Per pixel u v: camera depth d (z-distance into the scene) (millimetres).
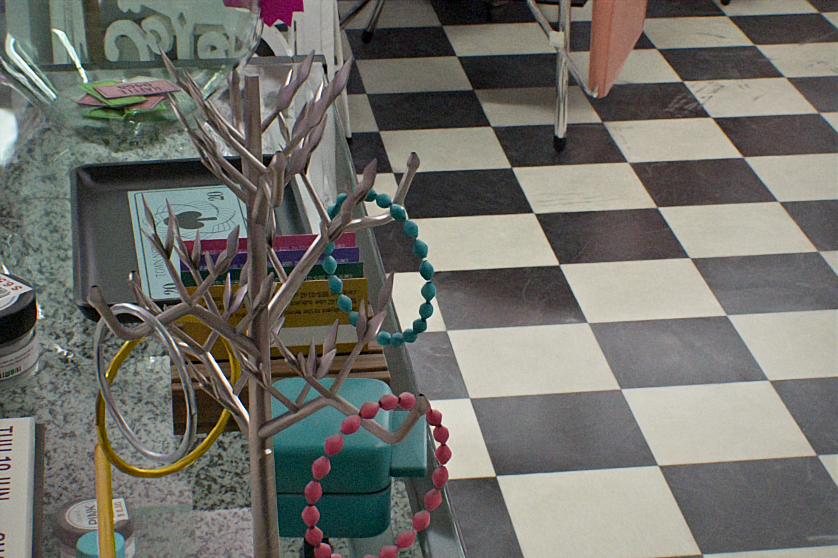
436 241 3530
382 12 4811
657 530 2644
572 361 3100
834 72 4412
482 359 3104
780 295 3329
